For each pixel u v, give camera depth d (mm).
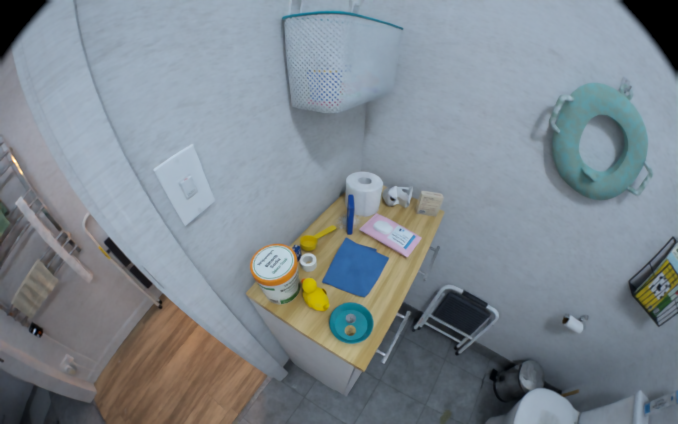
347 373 585
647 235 249
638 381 373
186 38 149
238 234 463
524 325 875
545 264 622
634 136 142
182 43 150
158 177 244
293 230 648
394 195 704
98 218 212
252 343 702
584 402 707
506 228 648
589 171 302
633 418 266
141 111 172
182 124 235
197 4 117
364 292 552
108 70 99
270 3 186
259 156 400
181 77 187
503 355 1123
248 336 661
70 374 832
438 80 439
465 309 1010
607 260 419
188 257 353
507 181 538
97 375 1060
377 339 501
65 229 648
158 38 120
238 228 454
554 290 654
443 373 1195
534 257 639
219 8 143
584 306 581
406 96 528
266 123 366
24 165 284
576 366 771
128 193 207
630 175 210
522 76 294
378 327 517
